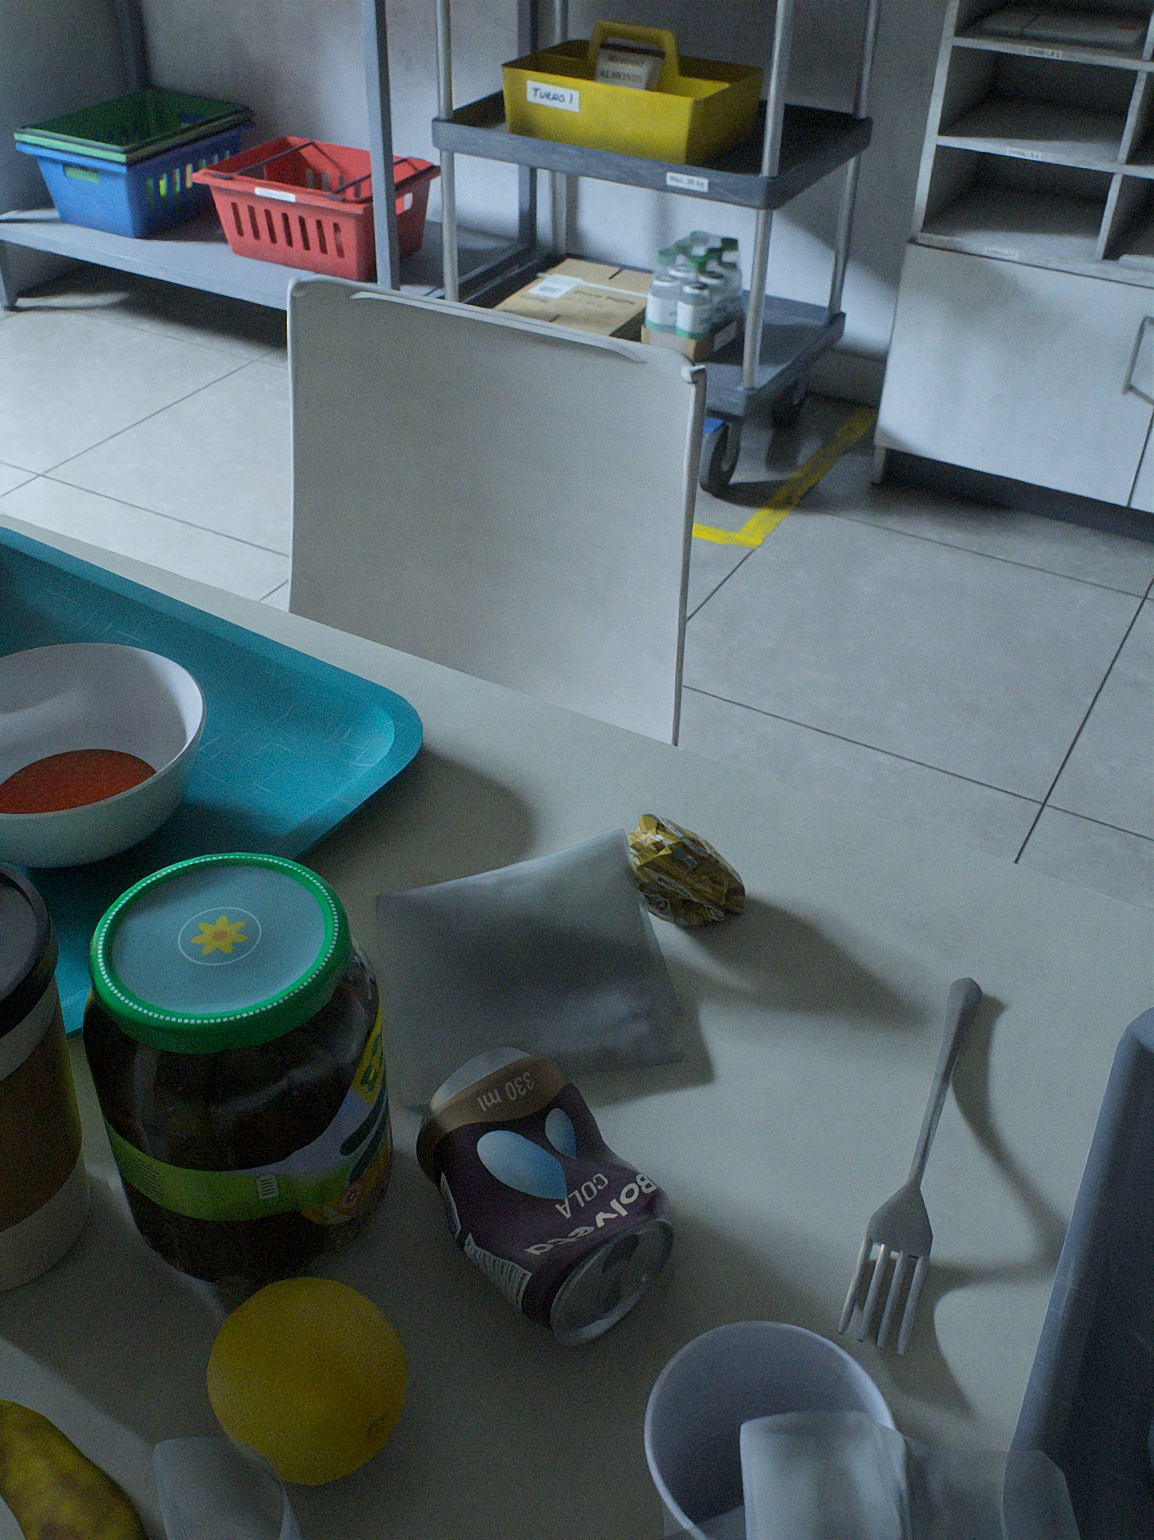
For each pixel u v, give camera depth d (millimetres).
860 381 2884
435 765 784
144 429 2768
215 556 2403
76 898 694
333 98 3153
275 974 471
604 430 1114
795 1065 626
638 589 1161
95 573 891
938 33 2490
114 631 871
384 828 743
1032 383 2382
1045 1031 643
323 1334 460
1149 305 2229
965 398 2452
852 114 2524
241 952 479
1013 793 1951
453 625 1288
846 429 2813
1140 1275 542
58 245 3027
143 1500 478
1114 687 2148
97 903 691
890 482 2646
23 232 3059
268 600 2299
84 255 3005
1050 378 2363
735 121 2423
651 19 2720
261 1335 463
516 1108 554
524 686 1279
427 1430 498
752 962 673
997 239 2320
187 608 862
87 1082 613
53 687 753
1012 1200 574
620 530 1147
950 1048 628
